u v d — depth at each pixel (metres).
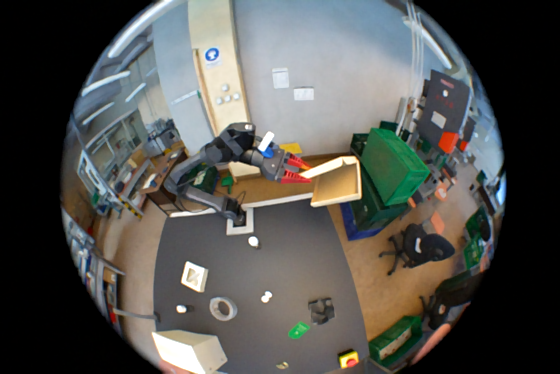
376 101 1.599
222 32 0.584
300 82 1.405
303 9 0.522
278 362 0.144
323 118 1.852
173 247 0.519
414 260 0.612
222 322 0.282
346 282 0.392
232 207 0.520
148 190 1.141
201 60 0.778
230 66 0.939
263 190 1.993
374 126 1.993
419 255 0.607
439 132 0.441
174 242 0.542
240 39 0.832
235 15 0.514
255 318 0.314
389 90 1.394
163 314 0.209
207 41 0.617
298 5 0.466
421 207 1.387
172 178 0.340
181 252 0.505
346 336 0.207
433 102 0.387
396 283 0.792
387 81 1.269
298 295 0.384
